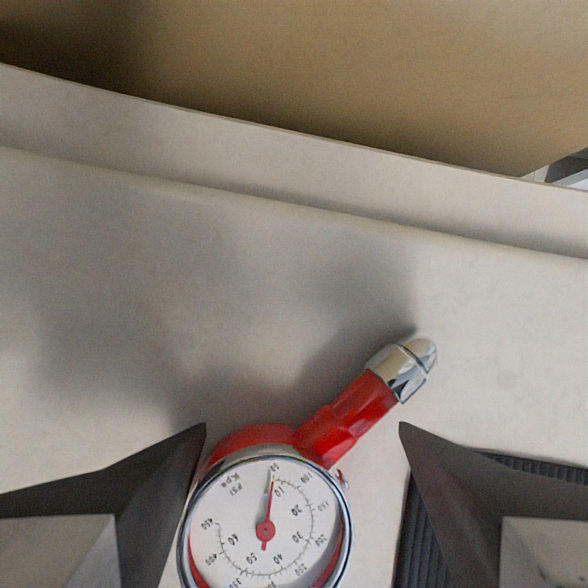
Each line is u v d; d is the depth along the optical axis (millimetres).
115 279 128
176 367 130
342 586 137
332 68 206
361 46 186
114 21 201
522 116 223
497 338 141
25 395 126
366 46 185
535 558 54
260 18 179
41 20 214
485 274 141
